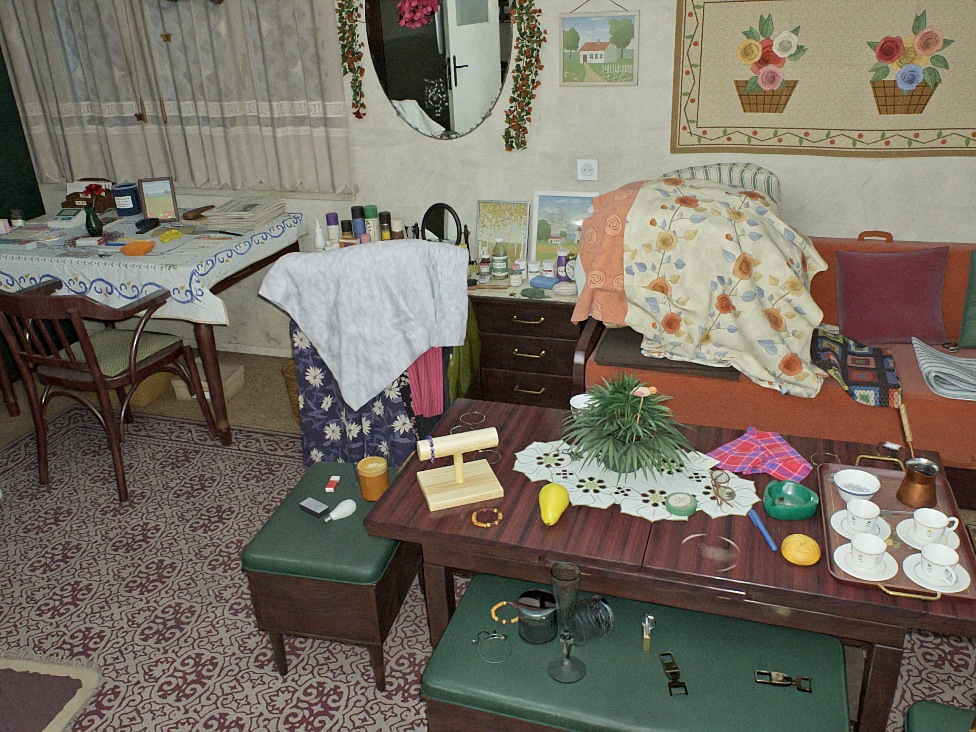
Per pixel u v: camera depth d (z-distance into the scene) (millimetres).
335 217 3657
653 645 1663
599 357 2866
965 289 2884
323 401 2903
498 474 1949
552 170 3334
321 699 2113
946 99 2799
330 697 2118
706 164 3137
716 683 1567
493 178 3427
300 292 2701
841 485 1788
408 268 2602
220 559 2660
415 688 2132
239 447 3318
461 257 2675
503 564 1785
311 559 1977
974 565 1557
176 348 3112
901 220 3001
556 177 3341
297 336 2806
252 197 3600
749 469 1890
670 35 2994
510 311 3181
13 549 2759
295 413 3437
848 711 1510
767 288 2582
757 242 2529
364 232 3647
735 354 2647
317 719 2055
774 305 2600
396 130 3476
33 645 2339
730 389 2732
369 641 2036
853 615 1525
